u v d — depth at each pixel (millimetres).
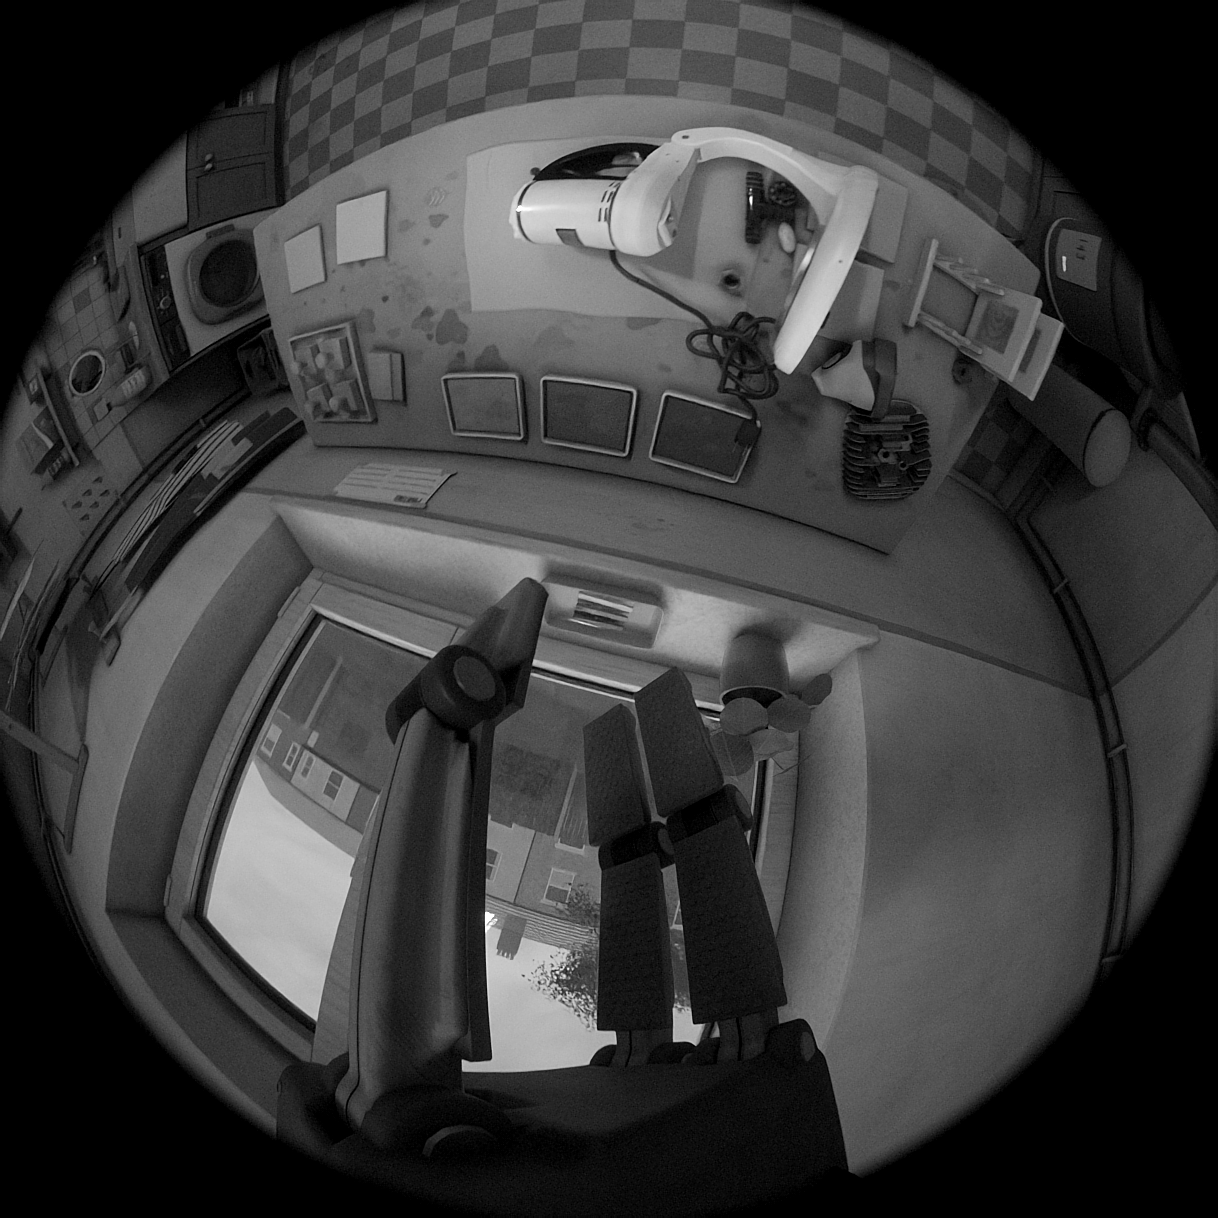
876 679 401
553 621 539
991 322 155
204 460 641
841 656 457
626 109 131
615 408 488
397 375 493
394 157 166
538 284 359
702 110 116
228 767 374
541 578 489
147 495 645
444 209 260
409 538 490
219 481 535
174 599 379
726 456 504
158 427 664
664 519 554
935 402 315
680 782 118
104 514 458
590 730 175
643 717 156
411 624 582
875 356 267
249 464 584
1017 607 531
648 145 161
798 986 225
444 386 499
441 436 607
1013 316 116
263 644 518
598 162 196
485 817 53
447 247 313
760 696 443
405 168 188
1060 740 299
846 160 114
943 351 254
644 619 499
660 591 449
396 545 514
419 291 372
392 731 72
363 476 593
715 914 74
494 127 153
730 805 103
